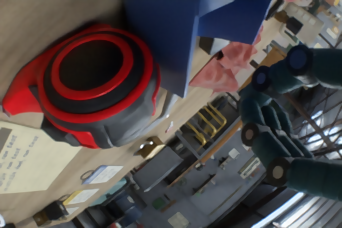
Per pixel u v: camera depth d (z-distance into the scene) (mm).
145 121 120
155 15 104
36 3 85
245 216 4429
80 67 107
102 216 3437
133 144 415
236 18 171
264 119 136
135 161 531
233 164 4917
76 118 94
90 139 104
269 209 4119
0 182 155
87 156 297
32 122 155
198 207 4668
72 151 247
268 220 3189
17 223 254
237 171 4843
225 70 472
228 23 185
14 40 90
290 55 106
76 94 97
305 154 118
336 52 74
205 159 1433
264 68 128
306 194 3354
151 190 4950
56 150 215
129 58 112
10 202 198
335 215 1826
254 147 113
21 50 100
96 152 312
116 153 382
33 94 108
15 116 132
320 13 6699
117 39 120
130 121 107
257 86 132
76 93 97
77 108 96
